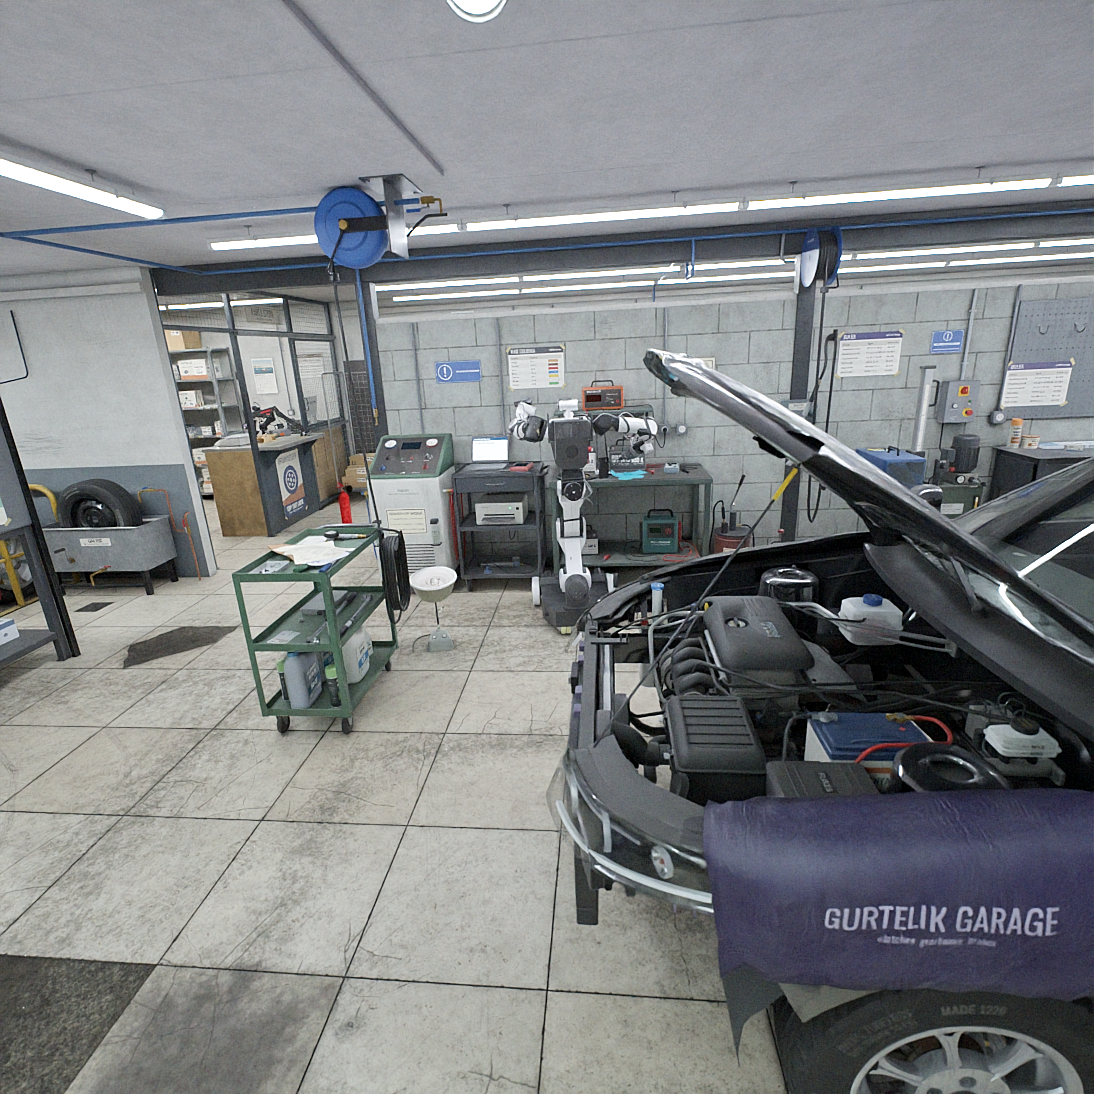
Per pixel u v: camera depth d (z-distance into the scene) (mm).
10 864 2261
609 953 1810
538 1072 1520
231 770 2726
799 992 1110
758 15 1514
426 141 2268
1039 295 4145
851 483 1888
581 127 2208
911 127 2392
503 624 4064
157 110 1880
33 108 1822
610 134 2296
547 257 4363
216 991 1759
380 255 2910
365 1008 1692
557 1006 1671
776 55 1731
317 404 8296
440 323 4597
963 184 3026
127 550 4803
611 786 1400
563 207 3412
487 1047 1581
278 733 2984
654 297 7395
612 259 4324
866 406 4475
